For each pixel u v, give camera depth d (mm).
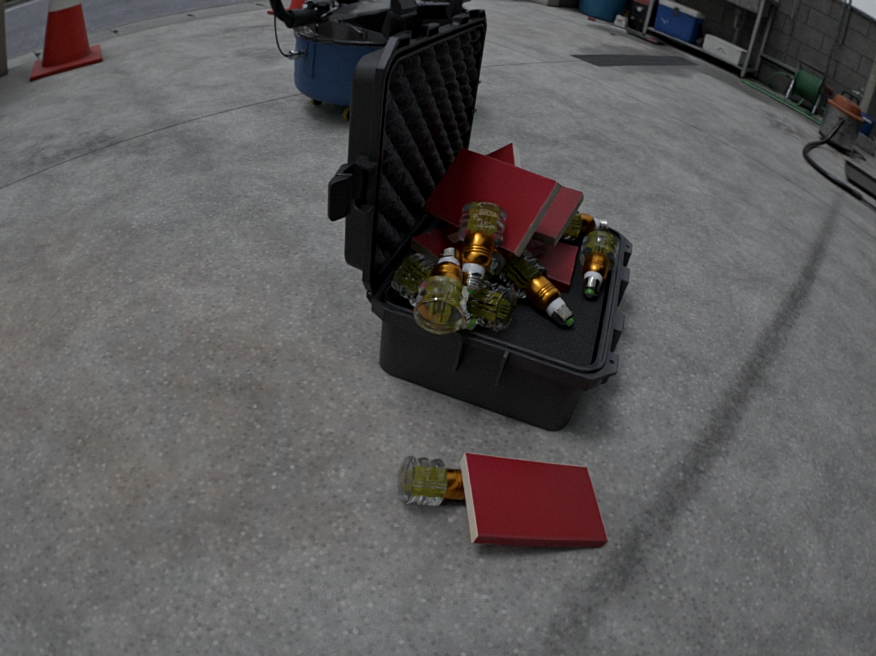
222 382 762
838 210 1822
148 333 809
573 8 4927
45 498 558
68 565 502
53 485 575
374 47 1330
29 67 1968
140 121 1434
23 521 523
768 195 1705
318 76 1397
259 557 576
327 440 718
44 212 1026
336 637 519
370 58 563
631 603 585
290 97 1655
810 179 2039
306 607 540
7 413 634
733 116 2556
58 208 1043
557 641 543
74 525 544
